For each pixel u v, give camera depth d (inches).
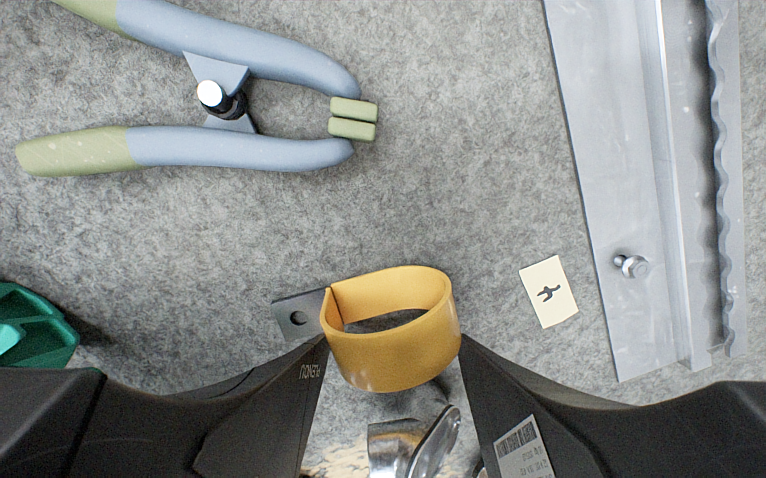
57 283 5.96
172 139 4.57
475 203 6.12
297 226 5.99
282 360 3.82
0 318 5.51
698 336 6.87
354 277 6.36
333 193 5.86
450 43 5.26
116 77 5.04
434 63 5.33
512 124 5.73
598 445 1.98
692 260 6.28
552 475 2.46
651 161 6.02
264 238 6.01
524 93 5.59
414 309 6.72
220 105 4.52
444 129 5.67
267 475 3.15
